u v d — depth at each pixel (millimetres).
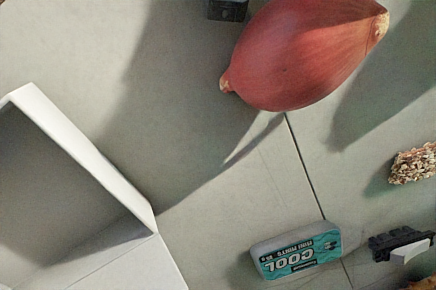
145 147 256
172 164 269
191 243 336
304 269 358
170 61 218
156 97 232
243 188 296
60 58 209
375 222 349
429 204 341
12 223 286
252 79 187
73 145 201
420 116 271
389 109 263
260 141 266
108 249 270
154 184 280
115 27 202
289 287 411
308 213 328
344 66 171
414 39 230
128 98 230
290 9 163
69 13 195
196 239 333
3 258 312
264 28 171
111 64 215
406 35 228
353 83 245
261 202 310
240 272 379
